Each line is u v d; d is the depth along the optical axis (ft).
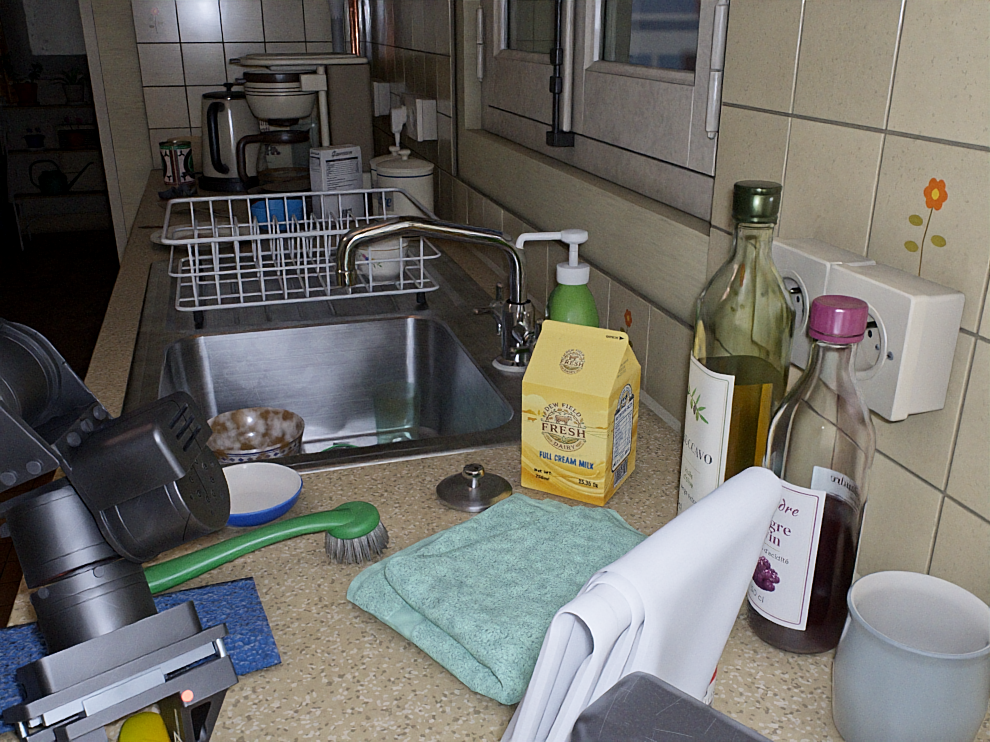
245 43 7.994
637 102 3.401
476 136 5.239
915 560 2.041
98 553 1.590
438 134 5.958
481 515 2.371
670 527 1.068
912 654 1.578
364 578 2.175
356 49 7.784
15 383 1.525
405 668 1.950
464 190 5.465
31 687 1.537
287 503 2.445
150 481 1.523
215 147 6.851
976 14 1.722
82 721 1.478
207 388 4.018
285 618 2.110
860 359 1.996
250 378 4.065
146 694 1.544
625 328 3.424
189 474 1.592
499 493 2.612
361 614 2.124
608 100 3.646
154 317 4.168
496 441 2.954
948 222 1.843
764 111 2.428
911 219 1.940
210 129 6.805
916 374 1.852
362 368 4.204
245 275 4.917
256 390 4.089
